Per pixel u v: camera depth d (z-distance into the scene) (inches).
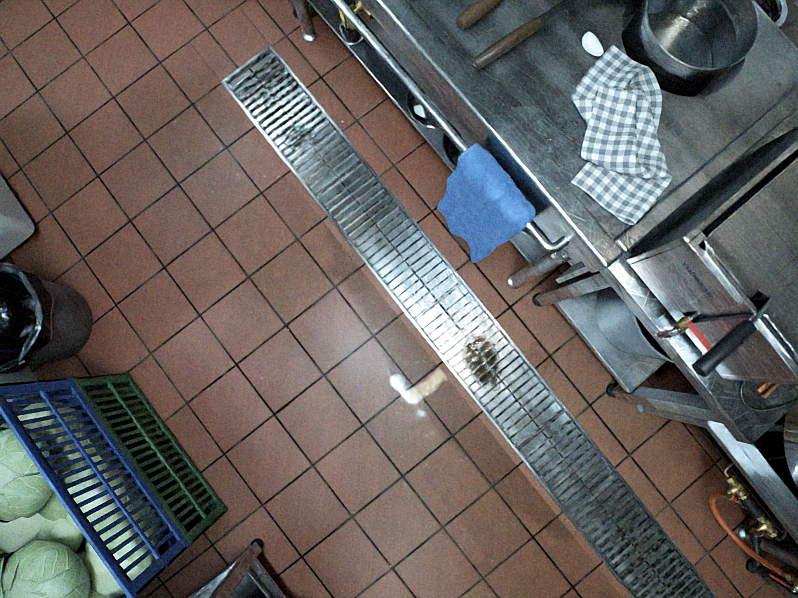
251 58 67.30
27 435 40.52
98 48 67.52
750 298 29.95
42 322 52.41
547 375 62.97
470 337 67.78
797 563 51.13
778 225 29.46
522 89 35.39
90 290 64.11
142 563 45.89
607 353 56.20
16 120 66.51
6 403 40.82
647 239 38.30
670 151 34.93
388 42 45.22
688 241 29.70
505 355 63.55
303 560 60.79
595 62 35.55
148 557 46.17
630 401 57.14
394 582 60.43
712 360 26.56
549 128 35.10
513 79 35.47
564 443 66.35
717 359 26.54
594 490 65.72
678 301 34.93
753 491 53.09
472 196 38.39
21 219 61.05
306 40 67.14
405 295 68.36
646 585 60.36
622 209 33.97
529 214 35.03
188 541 49.68
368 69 60.04
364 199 69.71
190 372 63.01
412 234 64.81
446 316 68.07
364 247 69.03
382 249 65.27
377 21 41.52
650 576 61.04
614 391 59.88
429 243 64.69
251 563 55.43
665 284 34.94
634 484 61.61
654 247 33.47
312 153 70.38
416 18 35.11
